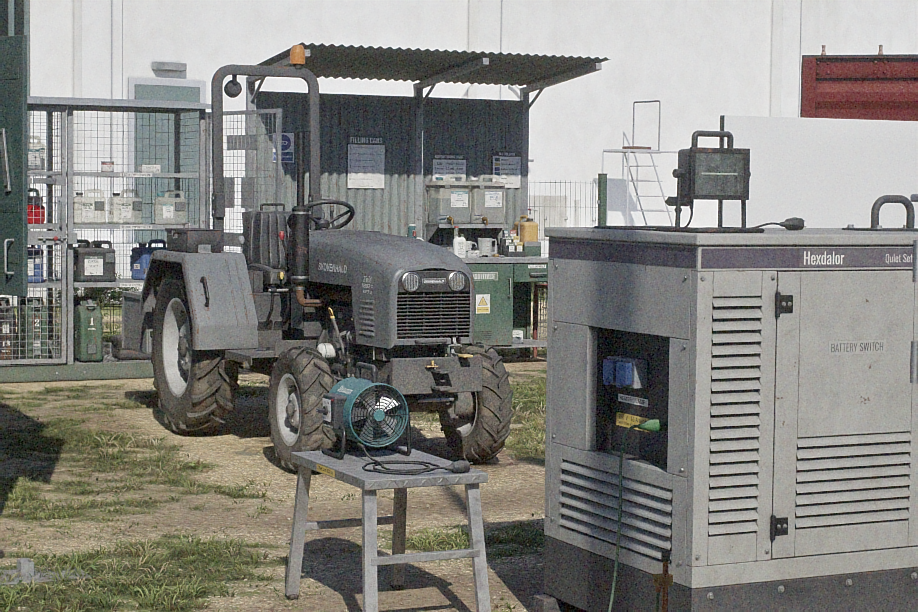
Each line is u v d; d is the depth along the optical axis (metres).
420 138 14.946
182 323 10.505
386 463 5.888
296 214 9.334
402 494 6.283
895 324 5.256
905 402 5.288
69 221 13.058
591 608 5.513
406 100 14.871
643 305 5.217
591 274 5.485
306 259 9.361
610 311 5.386
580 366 5.553
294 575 6.171
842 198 6.582
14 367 12.949
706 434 4.999
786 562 5.139
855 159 6.595
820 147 6.531
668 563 4.881
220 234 10.159
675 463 5.075
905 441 5.311
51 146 13.561
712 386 4.999
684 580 5.042
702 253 4.959
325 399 6.042
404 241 9.013
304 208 9.340
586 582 5.539
